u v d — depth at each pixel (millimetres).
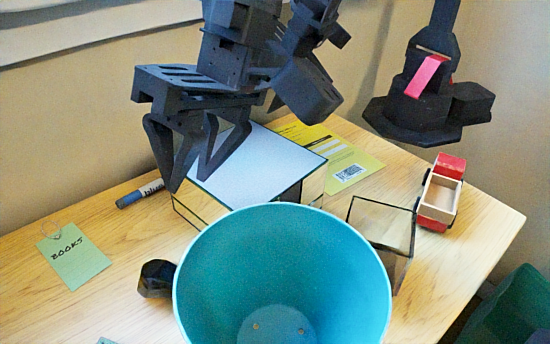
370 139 688
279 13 285
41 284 411
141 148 573
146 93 244
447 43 616
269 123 724
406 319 396
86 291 408
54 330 367
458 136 689
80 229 483
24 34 373
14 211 476
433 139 677
